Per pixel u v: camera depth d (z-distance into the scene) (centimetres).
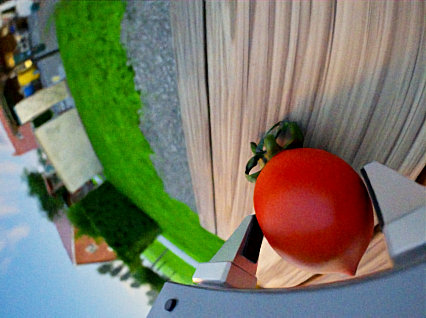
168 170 193.0
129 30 105.0
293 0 5.8
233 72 40.8
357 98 7.0
